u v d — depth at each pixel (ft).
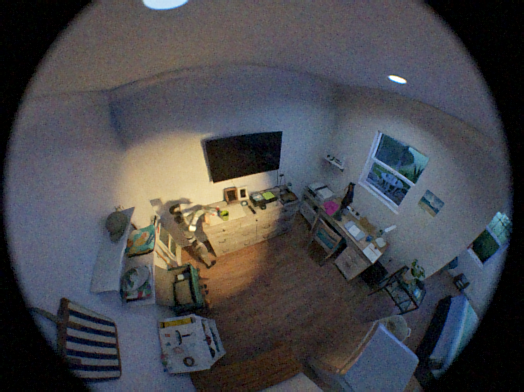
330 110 6.007
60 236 0.850
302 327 4.460
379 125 4.244
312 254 7.407
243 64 3.294
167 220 6.165
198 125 4.384
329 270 6.546
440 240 2.436
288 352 2.882
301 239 8.247
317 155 7.600
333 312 4.789
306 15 0.726
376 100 3.891
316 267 6.766
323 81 4.697
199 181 5.739
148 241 2.897
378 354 1.423
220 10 0.670
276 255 7.469
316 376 2.569
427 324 2.332
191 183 5.629
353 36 0.880
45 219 0.596
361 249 4.856
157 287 3.327
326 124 6.477
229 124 4.822
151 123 3.593
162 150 4.315
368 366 1.267
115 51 0.685
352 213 6.402
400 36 0.425
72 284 0.781
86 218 1.601
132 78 2.047
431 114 2.031
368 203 5.848
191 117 4.110
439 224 2.516
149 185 4.803
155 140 3.990
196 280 4.401
